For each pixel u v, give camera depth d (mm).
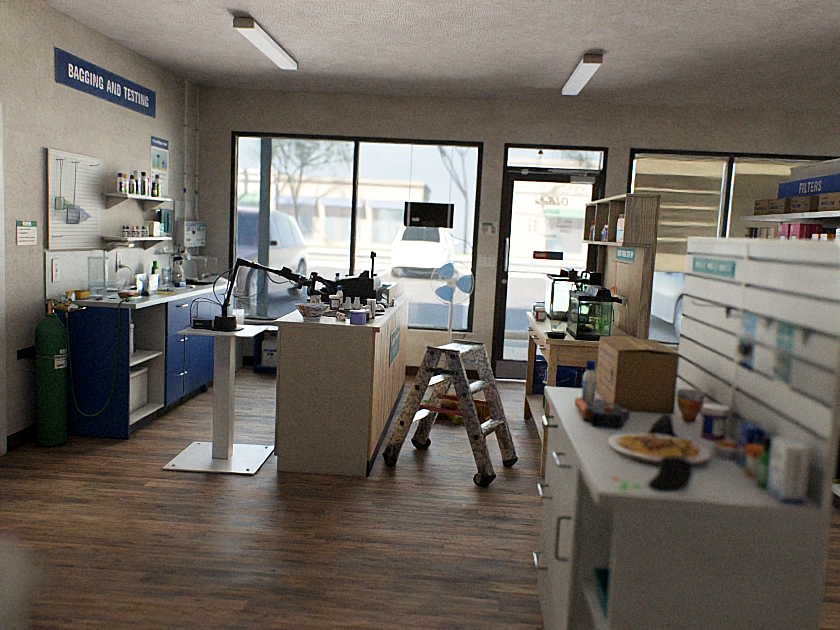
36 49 4522
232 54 5715
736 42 4673
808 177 5472
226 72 6422
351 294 5412
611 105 6995
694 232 7113
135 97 5842
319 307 4257
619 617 1675
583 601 2113
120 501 3778
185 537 3390
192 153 7101
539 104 7035
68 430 4845
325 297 5427
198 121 7210
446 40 4962
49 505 3685
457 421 5583
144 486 4002
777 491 1661
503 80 6155
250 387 6506
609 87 6228
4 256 4301
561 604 2246
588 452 1953
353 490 4096
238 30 4737
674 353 2418
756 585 1647
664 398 2435
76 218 5046
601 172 7079
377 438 4657
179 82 6701
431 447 4981
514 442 5203
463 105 7081
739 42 4670
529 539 3559
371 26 4713
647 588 1663
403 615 2802
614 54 5115
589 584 2070
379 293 5631
